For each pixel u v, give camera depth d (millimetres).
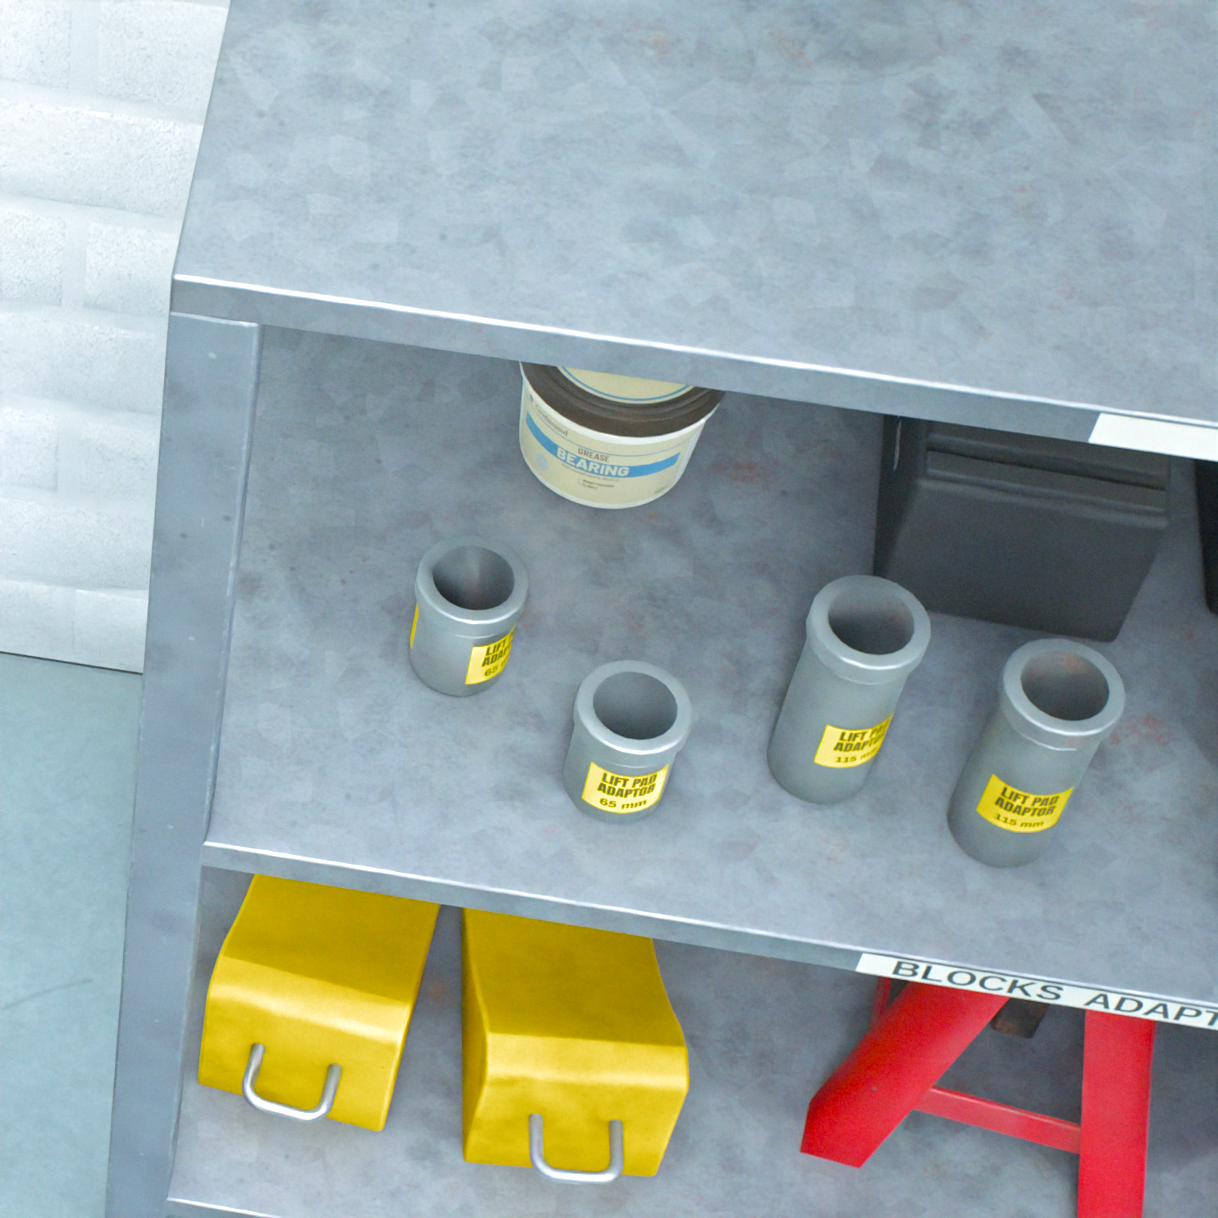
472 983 1787
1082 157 1205
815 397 1151
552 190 1192
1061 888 1454
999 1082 1810
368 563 1565
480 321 1152
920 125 1215
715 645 1536
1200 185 1197
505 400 1630
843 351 1144
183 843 1467
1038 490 1469
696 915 1443
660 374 1156
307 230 1178
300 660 1528
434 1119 1792
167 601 1321
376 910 1836
